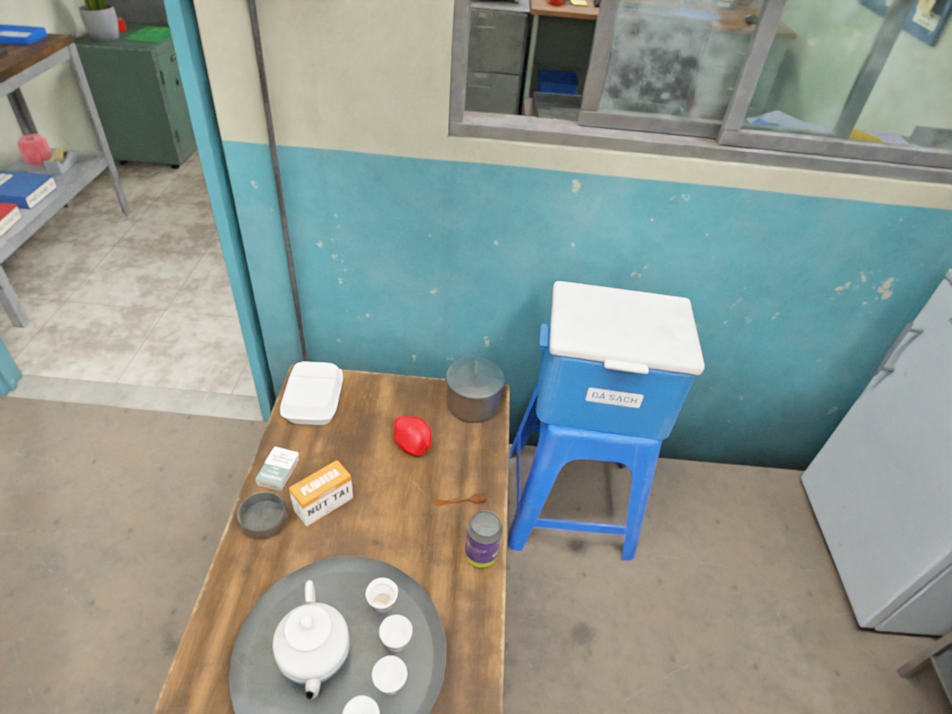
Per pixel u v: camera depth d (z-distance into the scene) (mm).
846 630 1603
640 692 1460
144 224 2798
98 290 2428
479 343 1709
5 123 2478
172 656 1449
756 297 1542
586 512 1823
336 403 1424
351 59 1219
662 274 1515
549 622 1572
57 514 1701
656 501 1868
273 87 1266
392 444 1394
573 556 1714
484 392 1401
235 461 1875
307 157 1367
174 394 2052
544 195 1392
